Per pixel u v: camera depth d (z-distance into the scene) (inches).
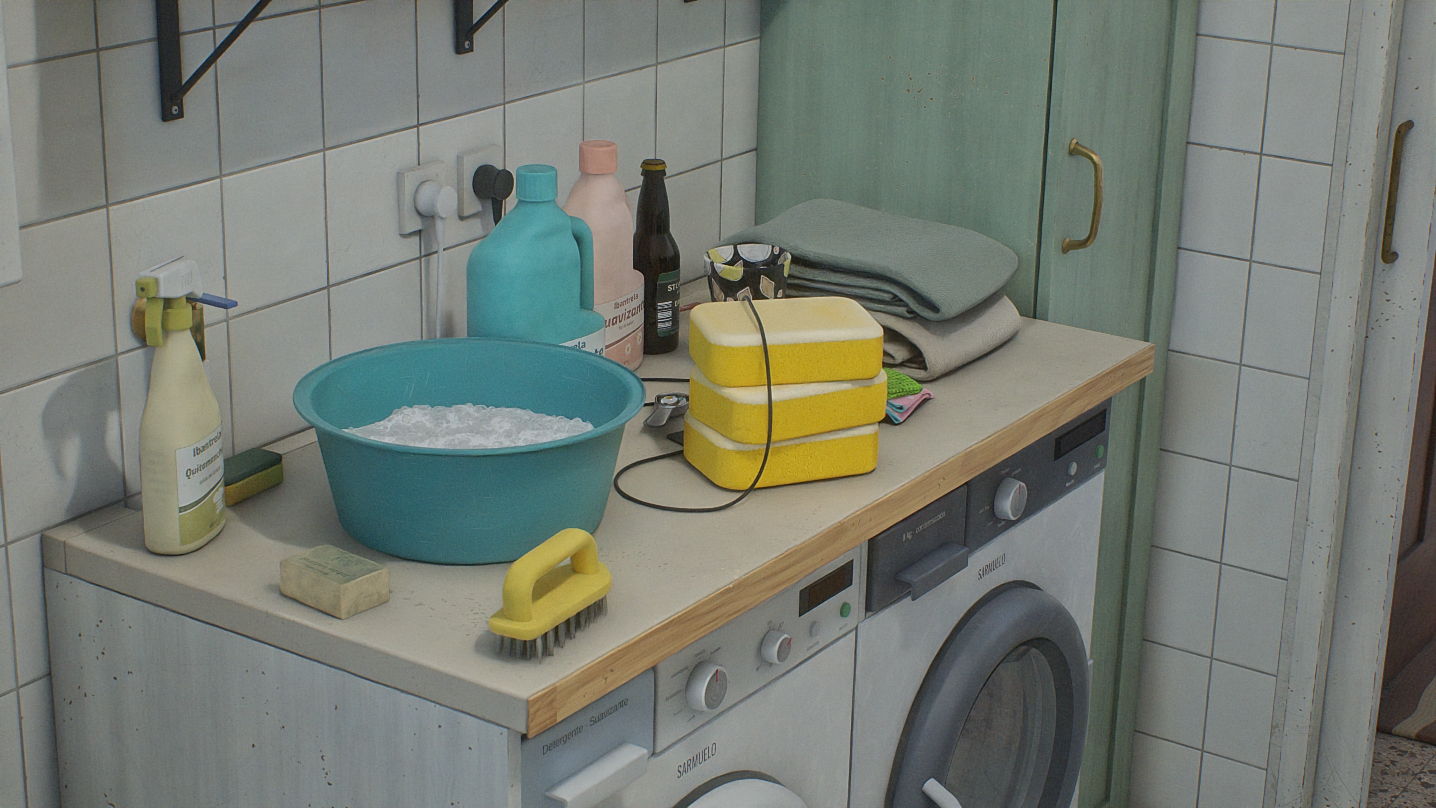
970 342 112.86
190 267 88.92
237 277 98.24
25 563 91.94
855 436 98.79
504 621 82.02
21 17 86.50
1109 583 135.96
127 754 92.70
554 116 113.47
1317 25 126.40
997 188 120.96
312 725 86.23
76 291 91.27
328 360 103.84
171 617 89.08
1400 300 129.68
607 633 84.68
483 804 82.33
